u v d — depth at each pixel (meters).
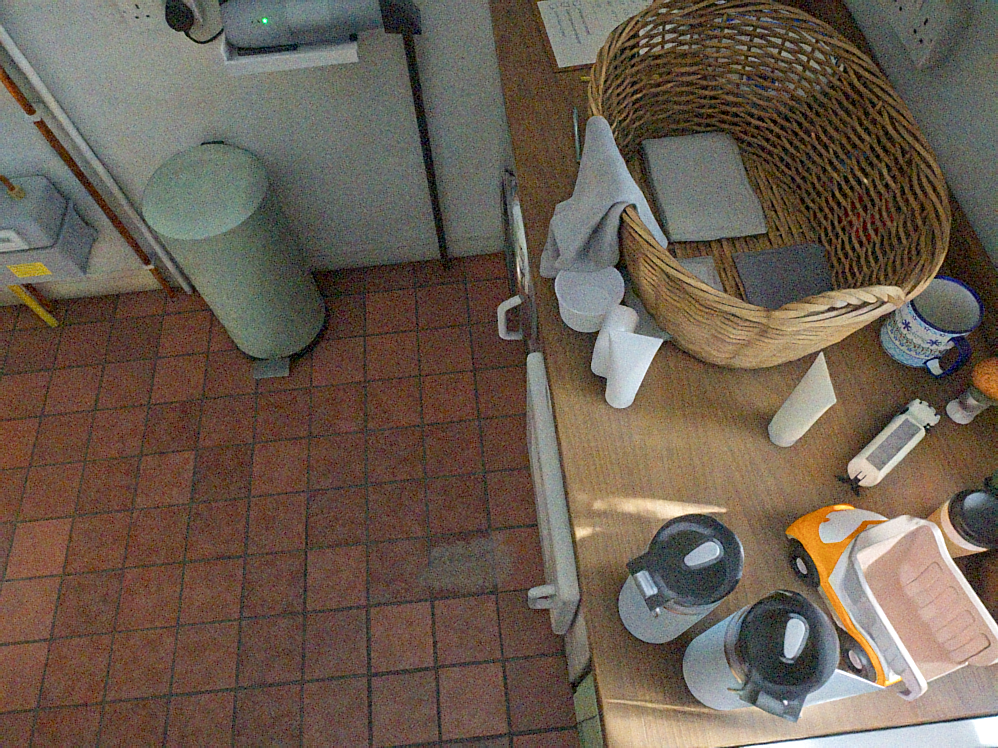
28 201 1.667
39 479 1.900
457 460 1.882
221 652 1.664
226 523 1.820
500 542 1.769
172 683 1.636
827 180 0.999
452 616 1.686
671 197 1.062
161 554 1.786
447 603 1.701
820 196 1.084
